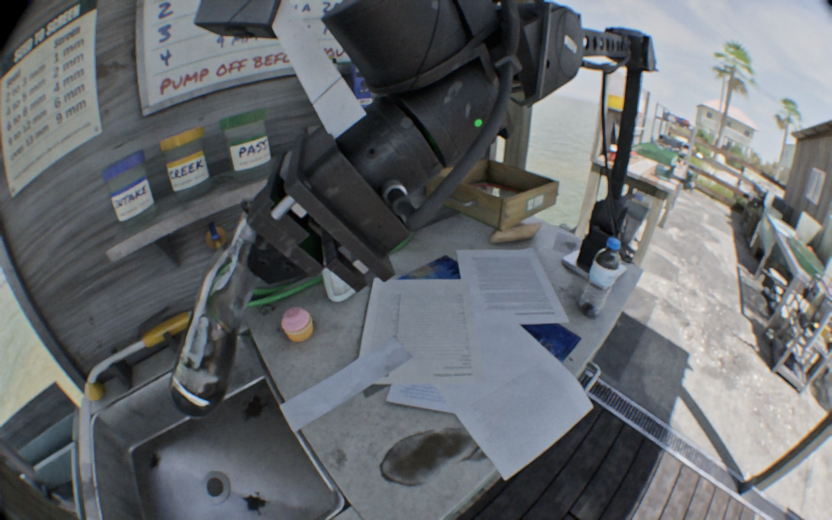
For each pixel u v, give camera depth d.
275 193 0.123
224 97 0.405
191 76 0.333
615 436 1.188
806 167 1.857
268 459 0.477
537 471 1.104
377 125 0.134
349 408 0.439
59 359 0.277
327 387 0.467
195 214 0.337
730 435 0.999
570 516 0.914
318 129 0.165
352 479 0.348
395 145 0.136
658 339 1.672
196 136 0.330
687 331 1.705
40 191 0.181
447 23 0.097
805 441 0.397
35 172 0.156
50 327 0.260
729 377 1.319
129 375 0.407
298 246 0.133
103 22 0.134
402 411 0.439
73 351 0.319
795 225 2.299
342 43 0.103
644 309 1.916
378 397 0.458
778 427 0.874
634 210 2.373
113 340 0.405
